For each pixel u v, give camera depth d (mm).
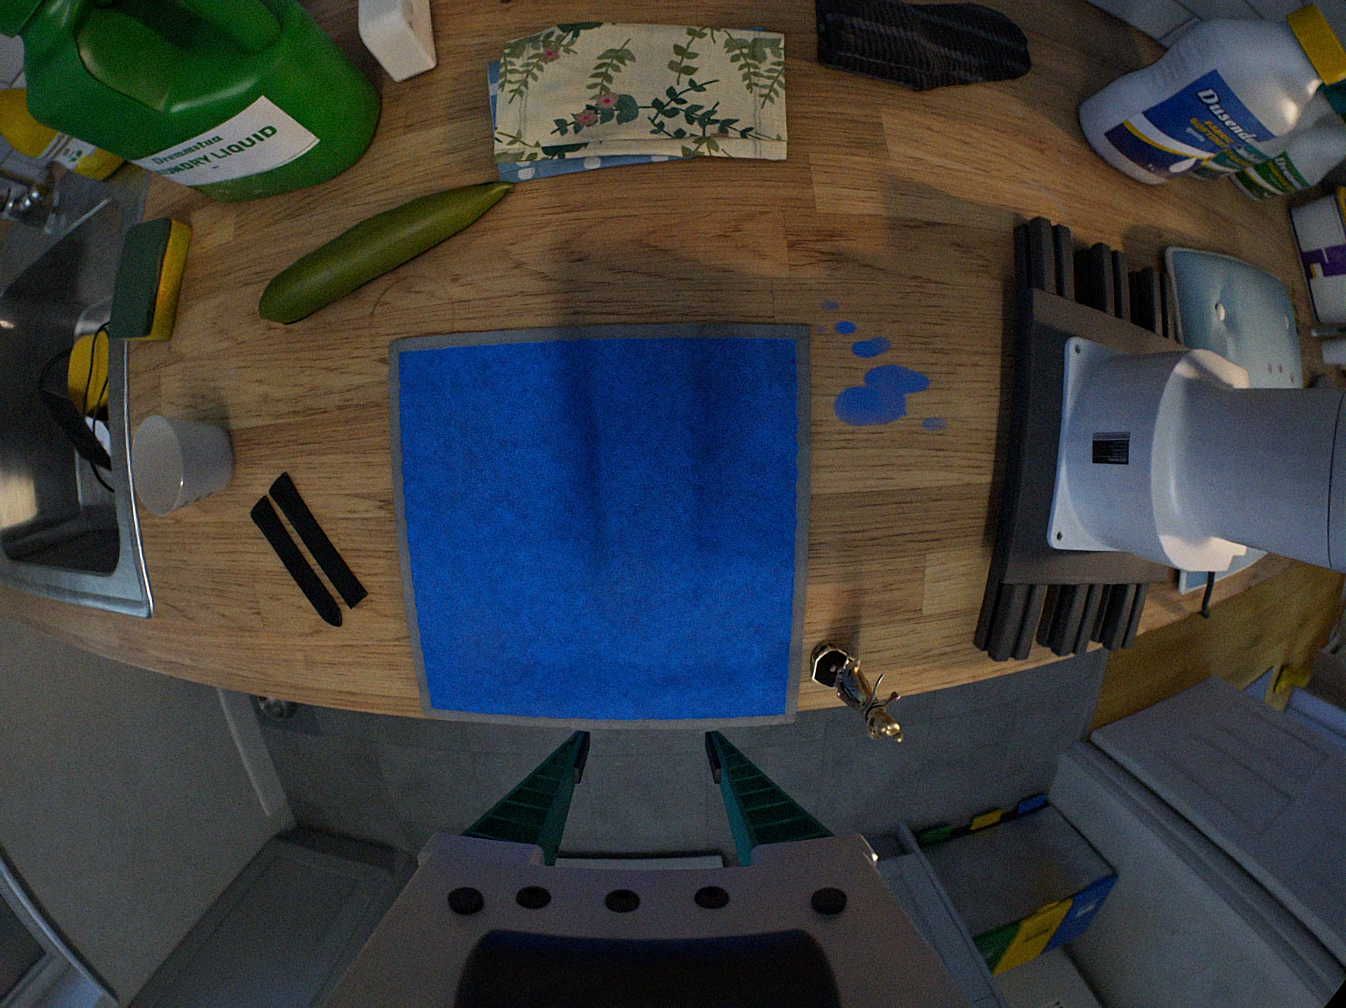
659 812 1311
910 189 269
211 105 152
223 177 222
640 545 292
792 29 256
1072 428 237
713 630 297
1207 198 253
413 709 310
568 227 275
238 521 298
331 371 286
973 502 289
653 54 253
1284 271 253
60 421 387
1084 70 247
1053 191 264
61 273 330
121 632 314
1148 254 265
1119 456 197
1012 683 1259
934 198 269
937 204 269
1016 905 908
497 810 114
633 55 253
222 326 283
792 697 302
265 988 613
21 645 507
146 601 304
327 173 259
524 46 252
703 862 1254
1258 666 1269
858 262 275
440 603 298
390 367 282
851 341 280
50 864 347
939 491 289
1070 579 257
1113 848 906
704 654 299
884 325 279
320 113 209
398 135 268
